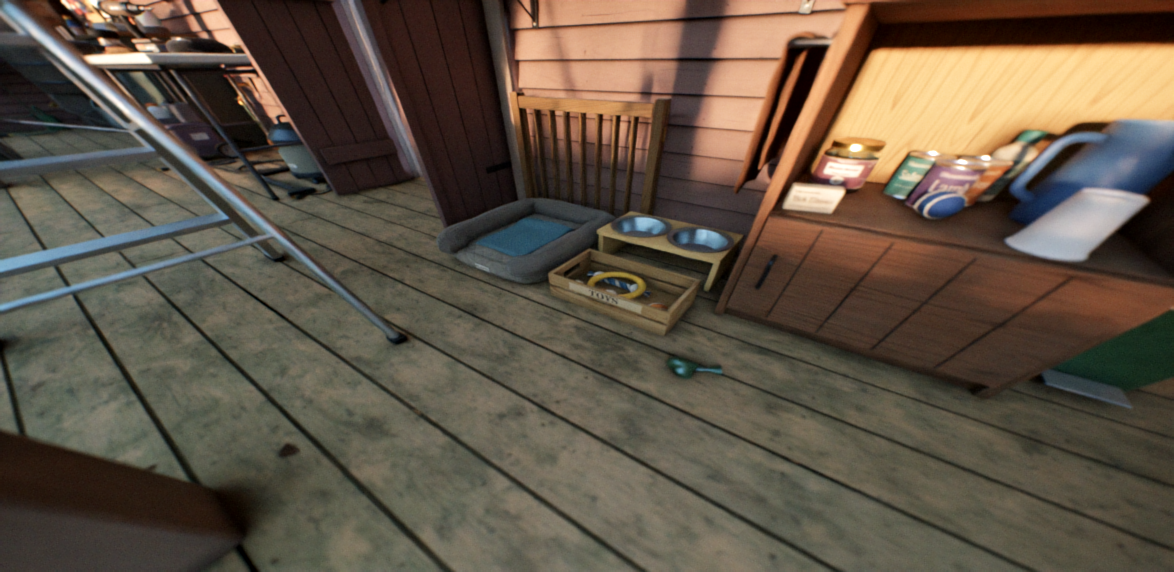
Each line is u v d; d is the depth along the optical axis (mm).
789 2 753
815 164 895
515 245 1131
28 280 1090
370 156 1770
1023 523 513
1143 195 537
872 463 590
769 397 706
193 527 431
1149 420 661
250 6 1245
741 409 682
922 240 584
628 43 975
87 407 686
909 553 482
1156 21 532
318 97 1513
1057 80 615
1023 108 656
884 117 766
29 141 3055
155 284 1072
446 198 1305
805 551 486
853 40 483
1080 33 573
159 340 854
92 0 2764
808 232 649
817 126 638
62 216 1549
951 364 672
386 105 1767
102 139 3132
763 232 696
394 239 1343
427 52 1027
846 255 640
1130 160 509
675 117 1038
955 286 581
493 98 1294
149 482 449
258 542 493
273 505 534
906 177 723
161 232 899
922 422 657
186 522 430
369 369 772
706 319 923
